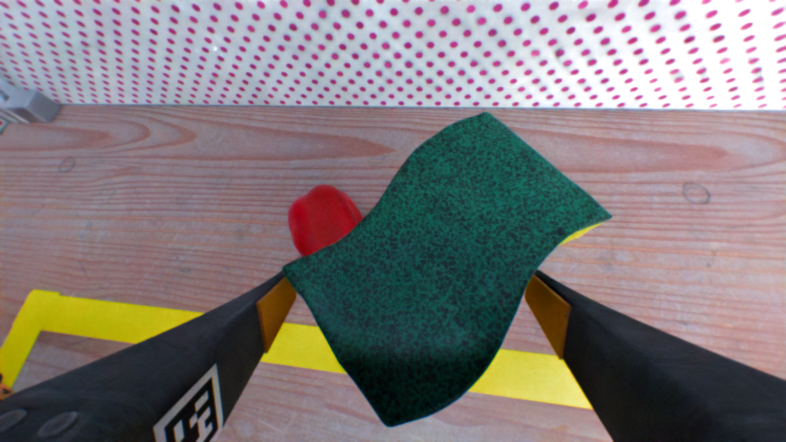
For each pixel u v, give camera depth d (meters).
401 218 0.113
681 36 0.285
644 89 0.343
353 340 0.098
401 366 0.094
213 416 0.072
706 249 0.302
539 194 0.113
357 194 0.371
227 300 0.338
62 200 0.420
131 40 0.363
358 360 0.096
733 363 0.059
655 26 0.280
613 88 0.346
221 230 0.373
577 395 0.267
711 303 0.283
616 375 0.068
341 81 0.383
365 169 0.384
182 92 0.436
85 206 0.412
